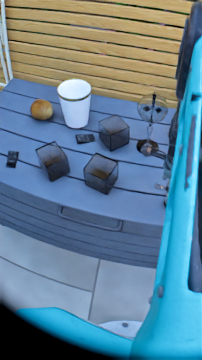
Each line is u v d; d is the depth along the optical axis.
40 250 0.882
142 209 0.681
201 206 0.116
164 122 1.026
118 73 1.155
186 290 0.064
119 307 0.739
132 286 0.849
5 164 0.684
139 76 1.157
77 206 0.641
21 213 0.765
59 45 1.097
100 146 0.860
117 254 0.856
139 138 0.929
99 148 0.851
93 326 0.165
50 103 0.907
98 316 0.672
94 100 1.064
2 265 0.723
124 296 0.795
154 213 0.677
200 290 0.065
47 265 0.827
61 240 0.850
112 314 0.698
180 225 0.089
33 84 1.071
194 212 0.093
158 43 1.075
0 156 0.703
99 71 1.154
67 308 0.663
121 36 1.066
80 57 1.122
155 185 0.760
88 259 0.923
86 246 0.845
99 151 0.840
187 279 0.070
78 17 1.029
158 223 0.649
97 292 0.782
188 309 0.057
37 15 1.025
